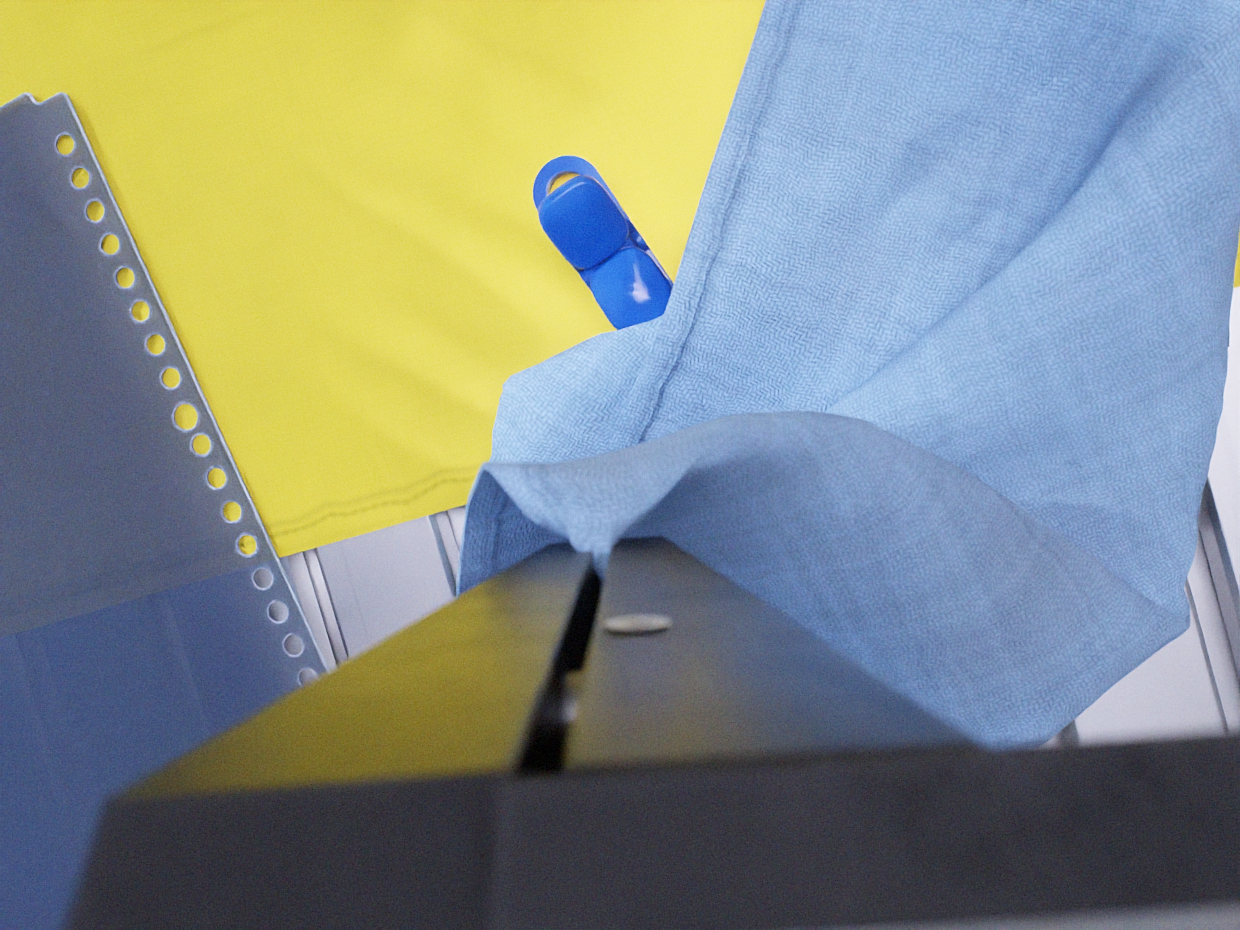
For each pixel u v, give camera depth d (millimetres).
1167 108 201
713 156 250
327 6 262
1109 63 219
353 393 268
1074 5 219
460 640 80
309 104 265
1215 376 221
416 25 259
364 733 56
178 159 271
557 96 255
